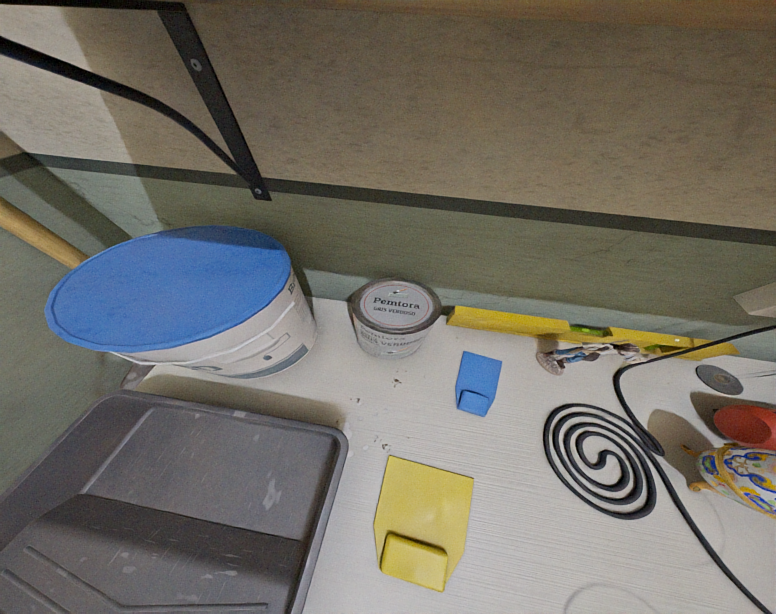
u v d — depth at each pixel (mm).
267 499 249
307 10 139
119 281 209
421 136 190
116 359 416
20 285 292
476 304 415
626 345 264
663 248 249
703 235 228
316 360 354
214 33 155
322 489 256
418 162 209
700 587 221
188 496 249
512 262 305
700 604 215
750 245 230
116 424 269
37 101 214
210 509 243
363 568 222
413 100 170
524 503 256
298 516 242
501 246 283
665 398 335
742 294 288
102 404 254
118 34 163
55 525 216
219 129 207
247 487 255
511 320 357
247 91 181
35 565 197
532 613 208
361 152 209
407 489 258
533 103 161
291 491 254
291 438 286
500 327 384
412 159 207
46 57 105
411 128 186
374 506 251
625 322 390
